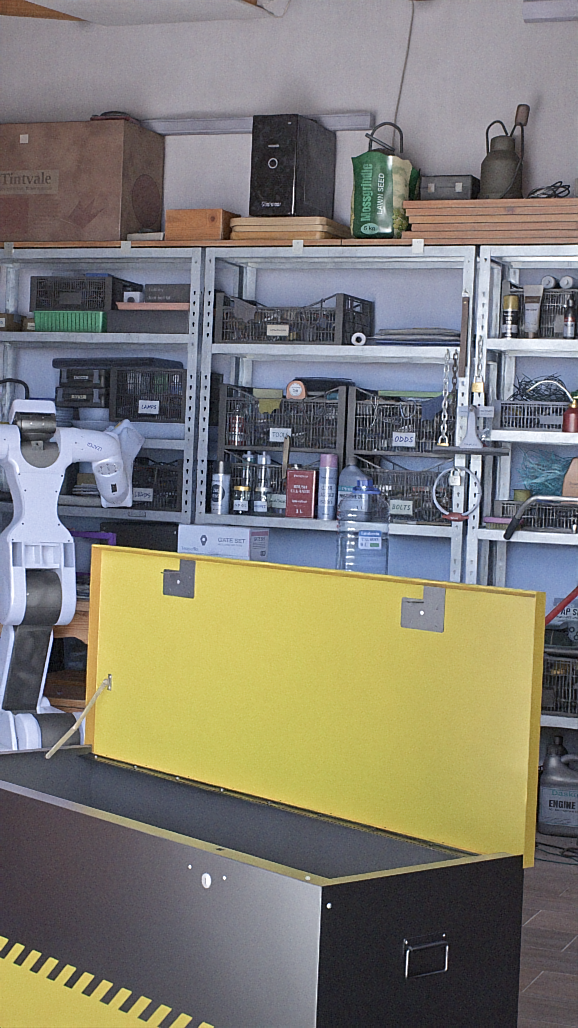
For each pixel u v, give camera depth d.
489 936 3.272
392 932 3.111
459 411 6.157
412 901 3.139
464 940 3.230
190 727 4.112
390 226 6.314
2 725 5.061
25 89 7.270
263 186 6.441
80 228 6.724
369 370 6.732
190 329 6.565
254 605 3.945
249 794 3.905
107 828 3.465
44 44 7.236
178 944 3.290
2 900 3.745
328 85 6.784
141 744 4.253
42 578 5.183
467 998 3.242
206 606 4.074
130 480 5.624
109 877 3.457
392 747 3.612
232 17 5.700
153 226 6.914
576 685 6.103
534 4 6.107
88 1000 3.504
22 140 6.813
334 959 3.026
